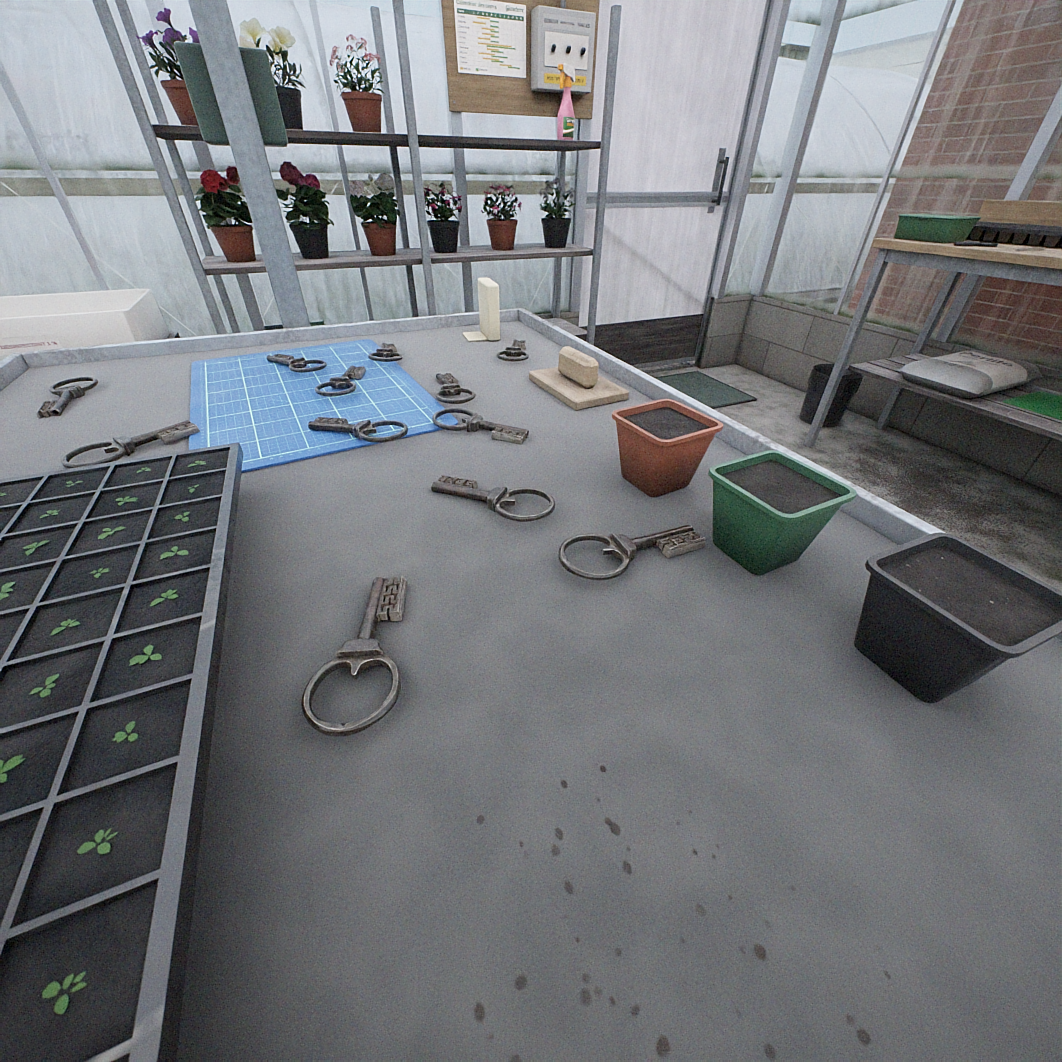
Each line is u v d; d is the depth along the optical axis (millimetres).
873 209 2380
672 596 359
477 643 321
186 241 1553
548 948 194
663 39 2215
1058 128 1769
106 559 318
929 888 211
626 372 727
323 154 3365
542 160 3925
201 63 730
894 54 9237
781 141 4870
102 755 210
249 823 231
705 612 345
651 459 439
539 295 3883
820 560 394
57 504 371
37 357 771
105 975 152
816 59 2442
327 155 3372
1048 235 1592
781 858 220
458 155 2073
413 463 523
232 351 852
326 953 192
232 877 213
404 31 1486
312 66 3529
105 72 3070
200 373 746
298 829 229
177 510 366
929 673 273
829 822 233
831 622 338
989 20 2666
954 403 1781
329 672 293
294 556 393
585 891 210
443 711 280
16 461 520
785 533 340
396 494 471
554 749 262
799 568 385
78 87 2992
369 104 1647
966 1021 178
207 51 694
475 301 3705
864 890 211
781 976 188
